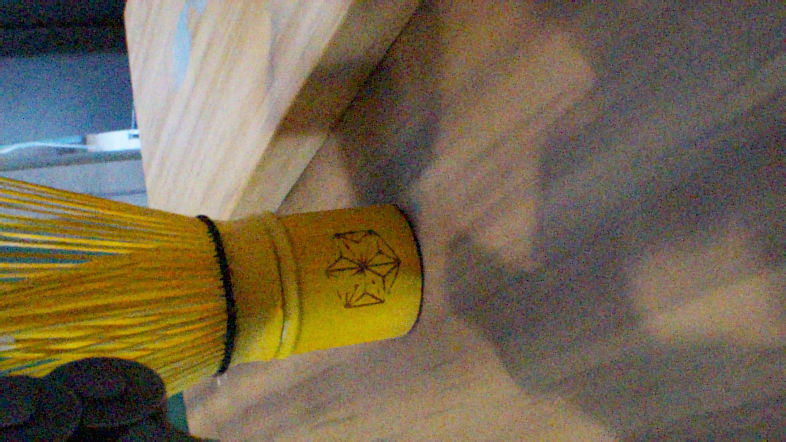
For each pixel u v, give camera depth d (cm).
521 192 16.1
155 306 17.2
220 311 17.3
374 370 22.5
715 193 11.8
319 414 26.3
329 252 18.7
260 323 17.9
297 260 18.3
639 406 13.6
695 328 12.4
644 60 12.9
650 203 13.0
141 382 9.9
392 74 20.2
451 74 17.9
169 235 17.1
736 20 11.1
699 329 12.3
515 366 16.7
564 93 14.7
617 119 13.5
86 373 9.9
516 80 15.9
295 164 24.8
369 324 19.4
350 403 24.1
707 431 12.2
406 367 20.8
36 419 8.7
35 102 352.9
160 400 9.6
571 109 14.6
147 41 36.2
